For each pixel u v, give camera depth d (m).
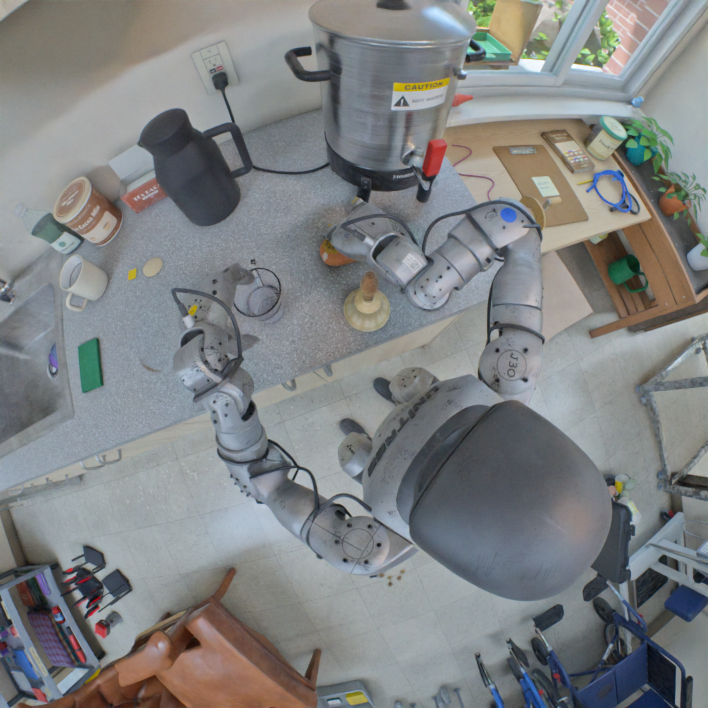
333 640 1.231
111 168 0.530
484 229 0.350
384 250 0.385
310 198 0.604
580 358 1.463
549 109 0.738
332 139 0.428
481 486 0.140
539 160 0.820
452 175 0.614
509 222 0.341
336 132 0.401
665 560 1.151
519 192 0.799
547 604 1.236
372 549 0.298
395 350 1.125
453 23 0.220
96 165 0.496
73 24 0.207
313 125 0.642
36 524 1.290
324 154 0.625
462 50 0.249
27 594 0.974
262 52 0.442
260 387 0.545
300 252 0.584
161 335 0.561
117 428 0.531
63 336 0.562
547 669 1.137
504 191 0.799
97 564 1.241
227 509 1.356
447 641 1.219
